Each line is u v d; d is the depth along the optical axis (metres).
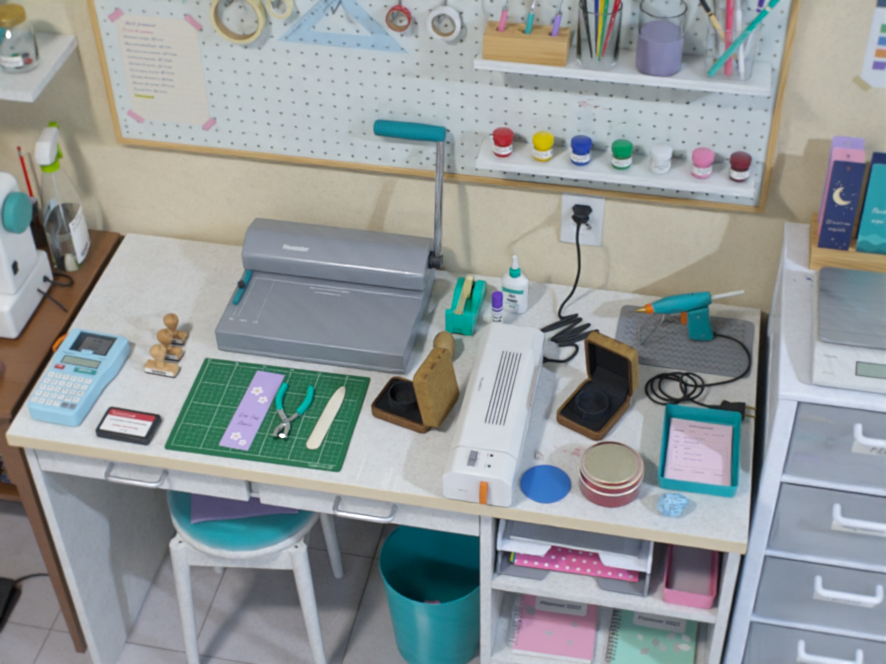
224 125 2.446
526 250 2.524
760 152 2.257
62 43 2.390
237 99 2.402
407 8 2.214
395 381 2.335
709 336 2.404
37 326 2.478
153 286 2.555
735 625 2.425
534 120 2.305
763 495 2.195
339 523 3.100
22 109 2.547
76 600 2.622
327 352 2.362
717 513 2.129
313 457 2.226
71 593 2.610
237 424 2.283
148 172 2.586
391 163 2.426
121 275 2.581
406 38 2.251
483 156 2.309
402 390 2.318
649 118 2.257
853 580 2.461
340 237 2.467
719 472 2.182
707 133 2.253
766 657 2.541
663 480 2.149
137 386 2.359
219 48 2.339
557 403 2.312
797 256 2.274
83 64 2.450
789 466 2.179
